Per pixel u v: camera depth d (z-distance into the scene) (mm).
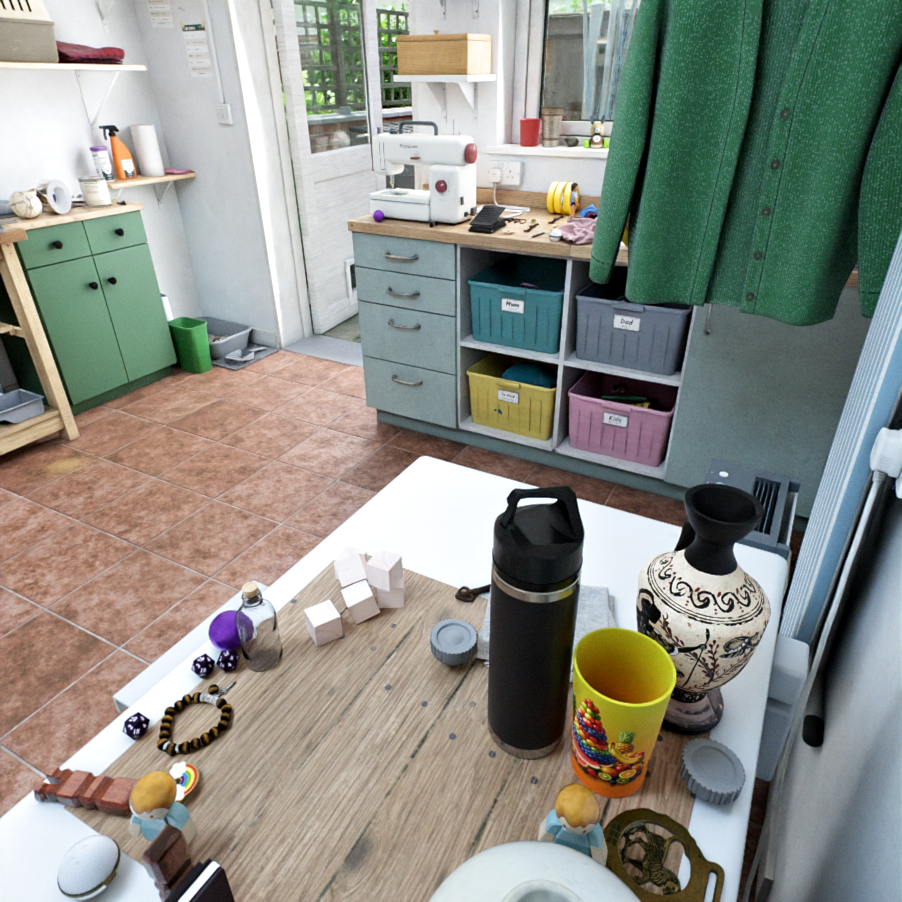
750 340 2003
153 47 3318
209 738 613
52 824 556
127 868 524
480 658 695
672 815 554
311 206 3681
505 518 493
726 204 1238
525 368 2704
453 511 934
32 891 513
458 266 2399
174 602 1991
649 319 2169
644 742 527
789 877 1081
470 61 2402
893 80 1066
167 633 1882
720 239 1296
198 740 609
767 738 761
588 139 2639
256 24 3155
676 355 2192
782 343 1963
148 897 506
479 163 2755
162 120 3498
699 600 546
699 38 1139
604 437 2453
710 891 505
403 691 663
